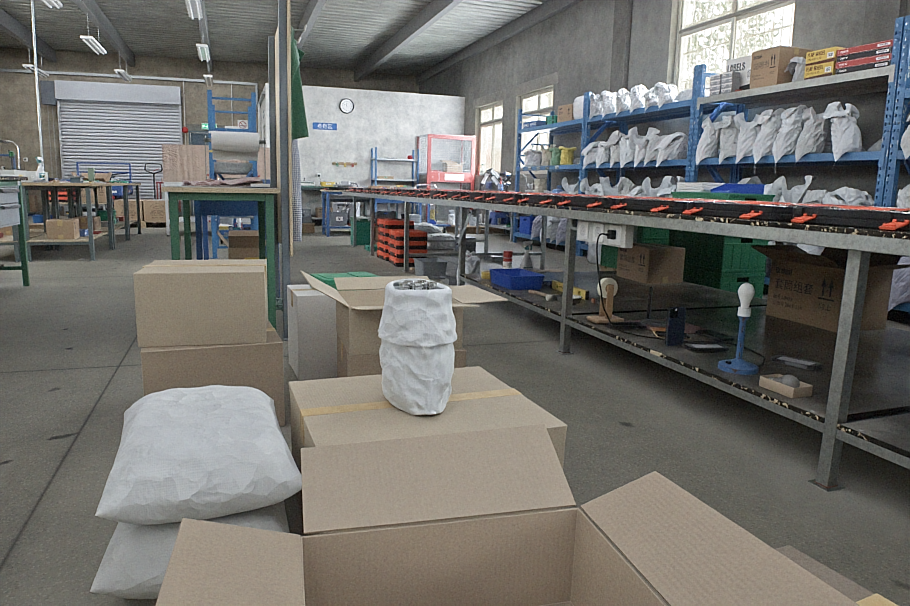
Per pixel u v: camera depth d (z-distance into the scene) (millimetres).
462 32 12100
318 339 2651
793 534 1532
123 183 8223
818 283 3030
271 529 1266
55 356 2924
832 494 1743
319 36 12650
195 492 1172
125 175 14991
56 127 14384
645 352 2579
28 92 14073
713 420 2315
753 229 1906
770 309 3318
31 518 1510
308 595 792
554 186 10085
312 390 1617
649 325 2983
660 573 699
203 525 730
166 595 594
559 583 880
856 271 1669
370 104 13099
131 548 1177
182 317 1997
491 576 851
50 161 14468
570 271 3155
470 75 13367
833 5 5265
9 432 2024
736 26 6503
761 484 1802
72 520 1511
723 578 663
